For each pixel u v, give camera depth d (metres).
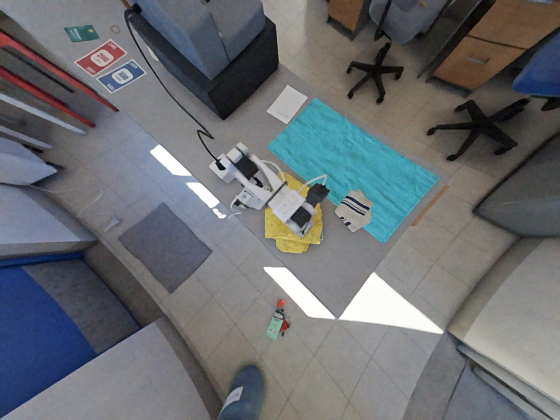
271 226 0.435
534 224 1.212
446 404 1.131
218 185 0.508
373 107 1.660
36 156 1.553
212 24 0.409
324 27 1.912
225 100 0.519
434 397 1.136
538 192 1.122
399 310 1.233
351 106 1.678
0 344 0.977
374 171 0.493
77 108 1.775
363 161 0.503
